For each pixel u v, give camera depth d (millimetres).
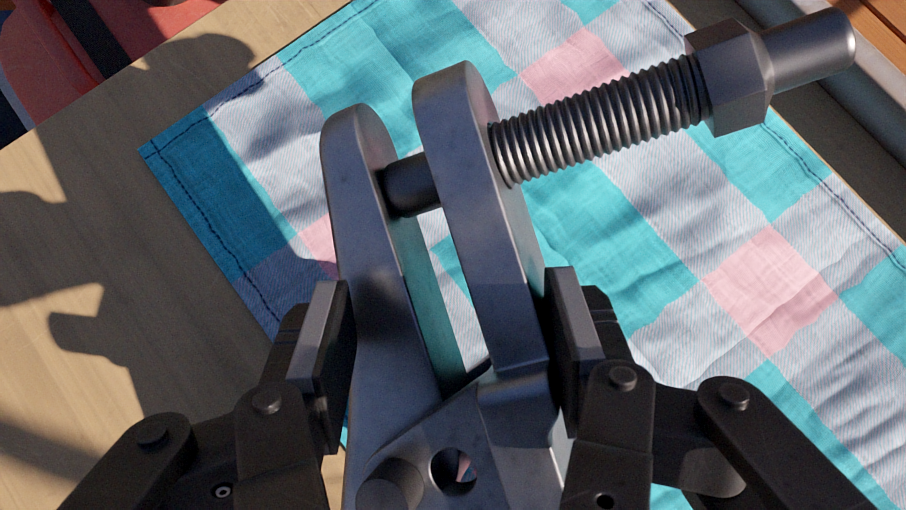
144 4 561
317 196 241
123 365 229
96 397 226
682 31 254
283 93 251
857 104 238
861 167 240
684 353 224
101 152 248
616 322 134
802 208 235
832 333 224
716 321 226
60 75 562
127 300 234
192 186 243
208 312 232
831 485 90
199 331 231
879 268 229
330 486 217
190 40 259
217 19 261
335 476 218
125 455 100
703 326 226
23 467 221
